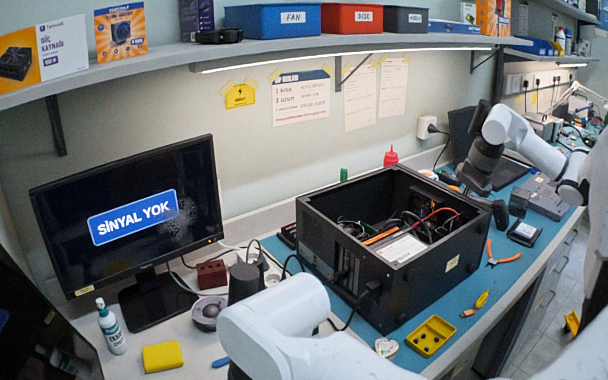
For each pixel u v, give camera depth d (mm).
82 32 561
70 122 776
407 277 745
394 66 1313
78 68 580
